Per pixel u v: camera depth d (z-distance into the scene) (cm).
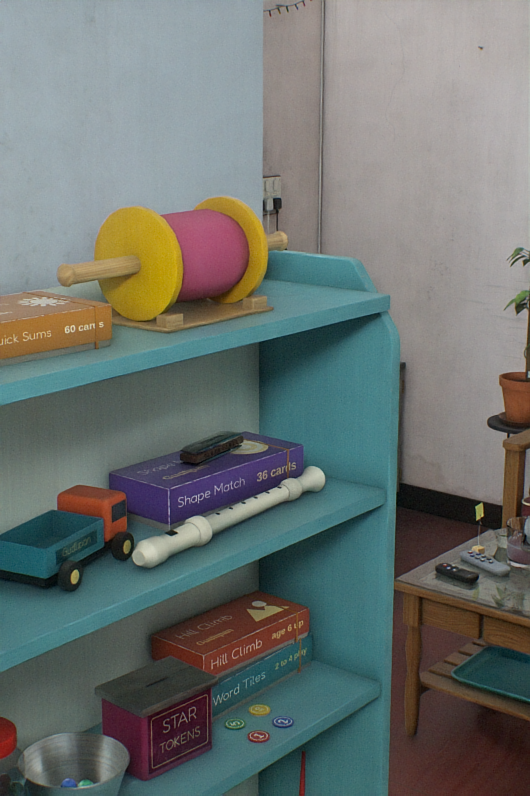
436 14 491.0
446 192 502.2
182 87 154.0
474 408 512.1
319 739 175.3
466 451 517.9
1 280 137.5
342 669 170.6
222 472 150.9
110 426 150.6
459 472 521.7
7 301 126.8
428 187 506.7
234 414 167.5
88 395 147.1
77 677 152.6
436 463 527.7
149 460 154.9
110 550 140.6
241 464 153.5
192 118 156.1
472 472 518.0
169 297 133.1
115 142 147.1
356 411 161.6
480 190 493.1
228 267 139.8
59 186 141.7
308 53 517.7
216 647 157.0
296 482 155.2
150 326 134.1
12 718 145.6
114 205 148.4
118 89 146.2
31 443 141.6
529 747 351.4
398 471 534.4
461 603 335.1
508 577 350.0
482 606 331.6
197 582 135.7
